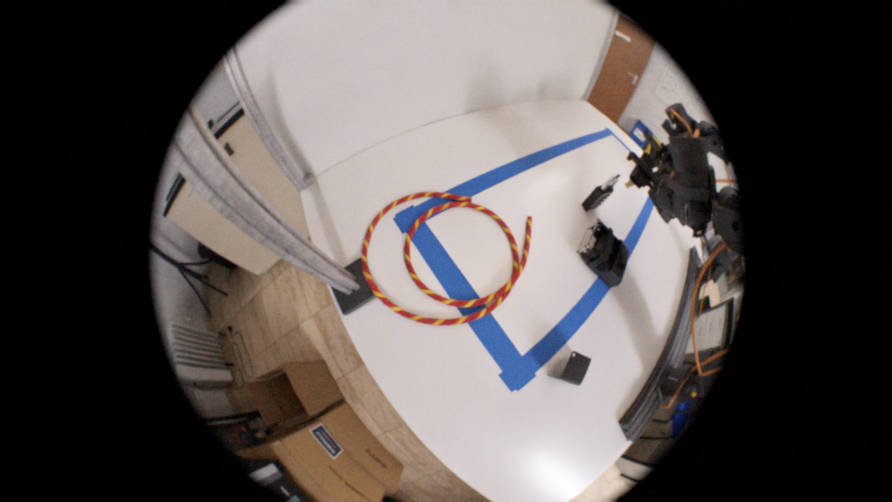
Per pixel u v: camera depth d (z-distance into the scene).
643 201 0.362
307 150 0.286
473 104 0.419
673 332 0.217
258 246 0.769
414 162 0.355
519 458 0.171
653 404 0.149
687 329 0.197
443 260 0.283
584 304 0.261
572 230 0.310
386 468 0.509
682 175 0.095
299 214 0.853
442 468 0.616
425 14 0.161
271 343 0.813
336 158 0.346
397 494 0.501
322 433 0.448
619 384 0.205
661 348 0.218
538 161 0.372
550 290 0.270
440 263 0.281
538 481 0.143
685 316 0.212
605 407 0.191
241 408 0.552
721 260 0.131
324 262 0.168
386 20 0.148
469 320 0.245
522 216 0.316
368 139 0.357
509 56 0.311
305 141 0.268
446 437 0.190
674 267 0.290
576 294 0.268
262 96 0.140
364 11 0.114
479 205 0.310
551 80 0.433
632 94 1.234
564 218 0.319
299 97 0.192
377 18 0.137
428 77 0.298
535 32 0.245
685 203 0.105
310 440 0.364
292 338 0.844
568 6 0.135
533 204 0.327
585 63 0.381
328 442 0.429
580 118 0.493
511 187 0.339
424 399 0.212
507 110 0.454
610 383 0.208
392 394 0.212
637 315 0.251
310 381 0.599
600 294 0.267
